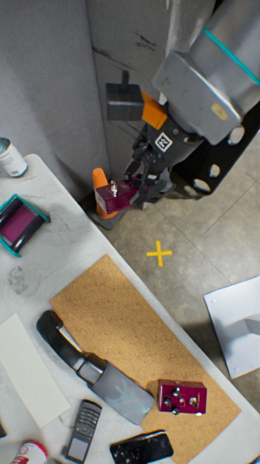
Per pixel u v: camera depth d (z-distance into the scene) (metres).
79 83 0.720
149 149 0.283
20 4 0.378
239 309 1.098
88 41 0.605
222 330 1.058
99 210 1.281
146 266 1.223
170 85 0.162
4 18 0.384
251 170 1.494
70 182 1.170
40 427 0.355
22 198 0.539
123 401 0.370
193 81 0.150
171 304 1.133
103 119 0.951
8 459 0.315
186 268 1.212
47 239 0.526
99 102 0.862
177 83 0.158
